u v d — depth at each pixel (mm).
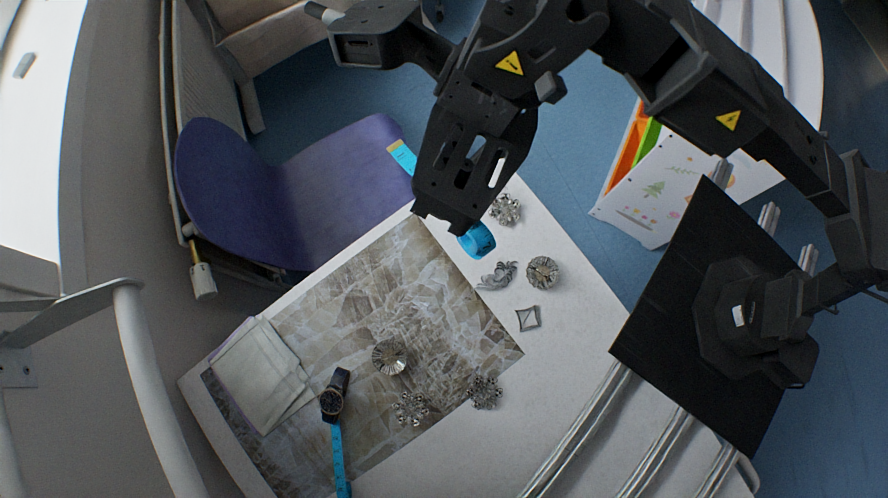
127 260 528
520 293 597
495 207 623
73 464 247
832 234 195
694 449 538
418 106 1650
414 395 552
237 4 1088
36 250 341
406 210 624
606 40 151
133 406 404
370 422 539
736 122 140
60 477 218
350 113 1632
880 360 1417
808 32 768
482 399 555
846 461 1266
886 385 1375
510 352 574
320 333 569
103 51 565
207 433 515
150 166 705
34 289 283
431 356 568
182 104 766
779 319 440
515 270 606
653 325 555
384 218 1045
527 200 636
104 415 339
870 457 1259
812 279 365
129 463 339
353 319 577
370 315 579
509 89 184
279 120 1615
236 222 753
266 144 1583
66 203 380
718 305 548
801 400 1368
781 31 780
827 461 1275
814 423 1334
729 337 516
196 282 642
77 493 229
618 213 1416
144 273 569
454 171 212
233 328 846
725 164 641
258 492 497
